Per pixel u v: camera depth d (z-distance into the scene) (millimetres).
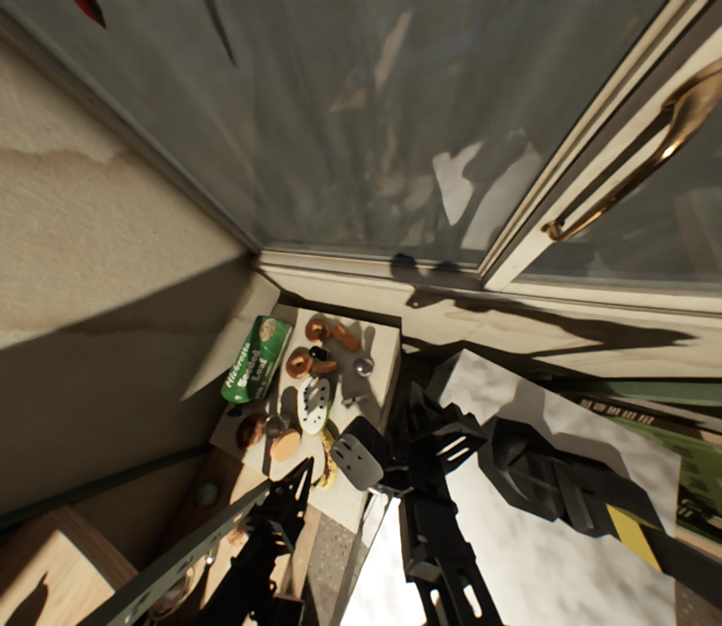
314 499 489
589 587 439
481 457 534
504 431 544
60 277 349
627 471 482
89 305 378
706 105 141
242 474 600
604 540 454
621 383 606
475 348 774
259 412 615
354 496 471
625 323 368
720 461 741
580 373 692
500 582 460
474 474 531
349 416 544
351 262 545
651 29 161
